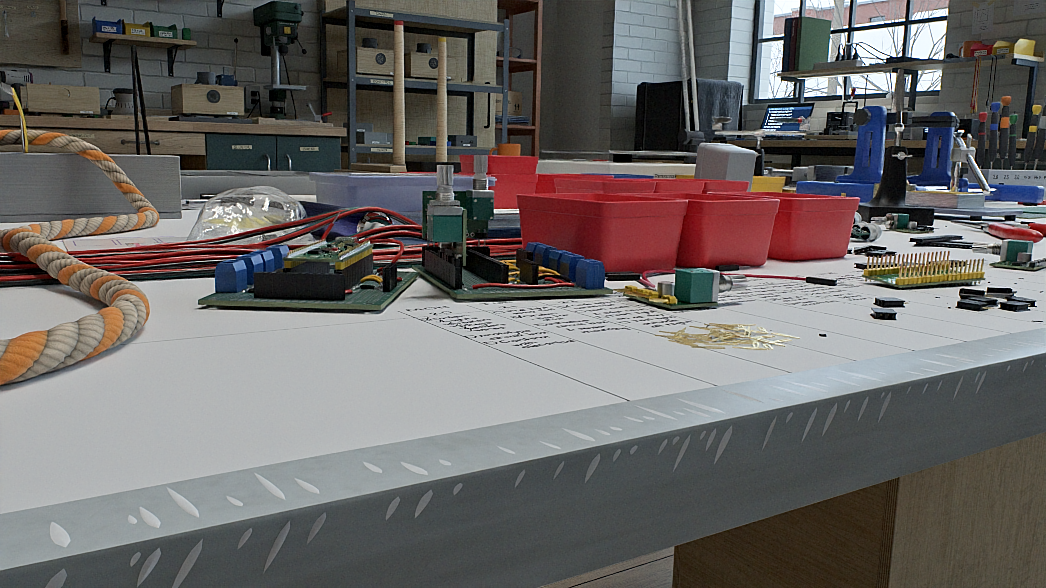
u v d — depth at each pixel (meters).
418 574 0.139
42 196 0.567
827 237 0.457
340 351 0.225
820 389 0.197
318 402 0.180
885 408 0.204
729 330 0.265
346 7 4.088
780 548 1.148
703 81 5.187
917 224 0.725
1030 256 0.441
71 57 3.888
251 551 0.123
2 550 0.111
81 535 0.116
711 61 5.804
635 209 0.373
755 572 1.188
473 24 4.439
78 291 0.300
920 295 0.344
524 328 0.261
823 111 5.086
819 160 5.134
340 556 0.131
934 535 1.052
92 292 0.282
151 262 0.352
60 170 0.571
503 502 0.147
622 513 0.162
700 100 5.197
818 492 0.195
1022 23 4.111
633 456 0.162
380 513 0.134
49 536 0.115
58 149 3.335
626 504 0.163
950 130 1.097
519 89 5.989
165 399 0.179
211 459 0.146
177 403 0.177
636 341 0.246
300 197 0.778
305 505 0.127
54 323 0.252
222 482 0.135
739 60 5.723
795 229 0.443
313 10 4.483
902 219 0.659
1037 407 0.246
